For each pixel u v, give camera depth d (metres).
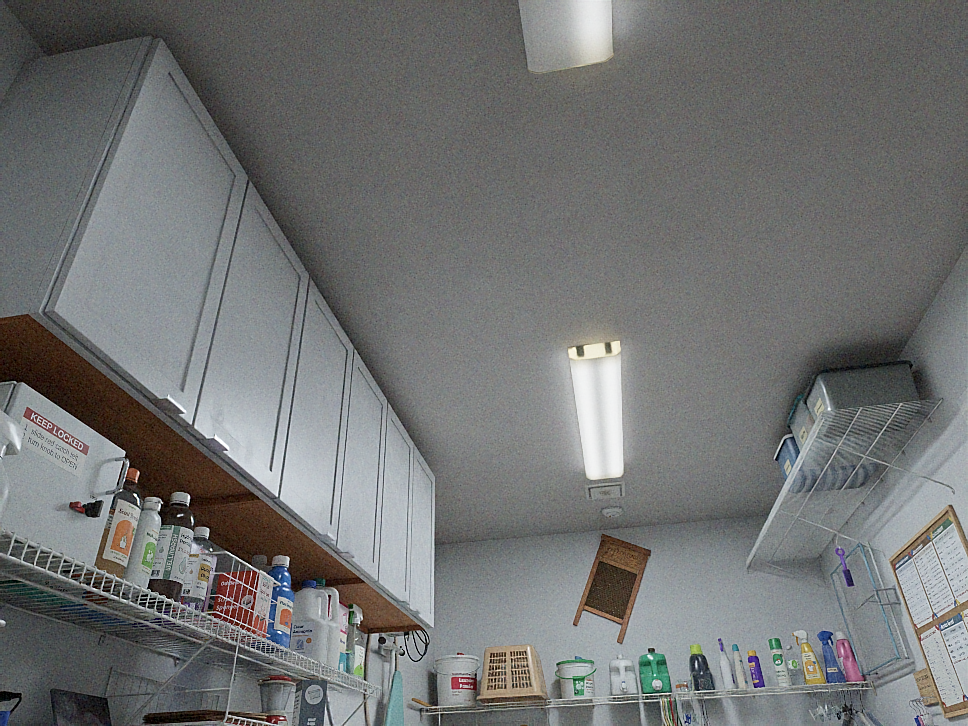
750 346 2.729
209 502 1.768
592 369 2.713
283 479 1.793
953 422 2.477
